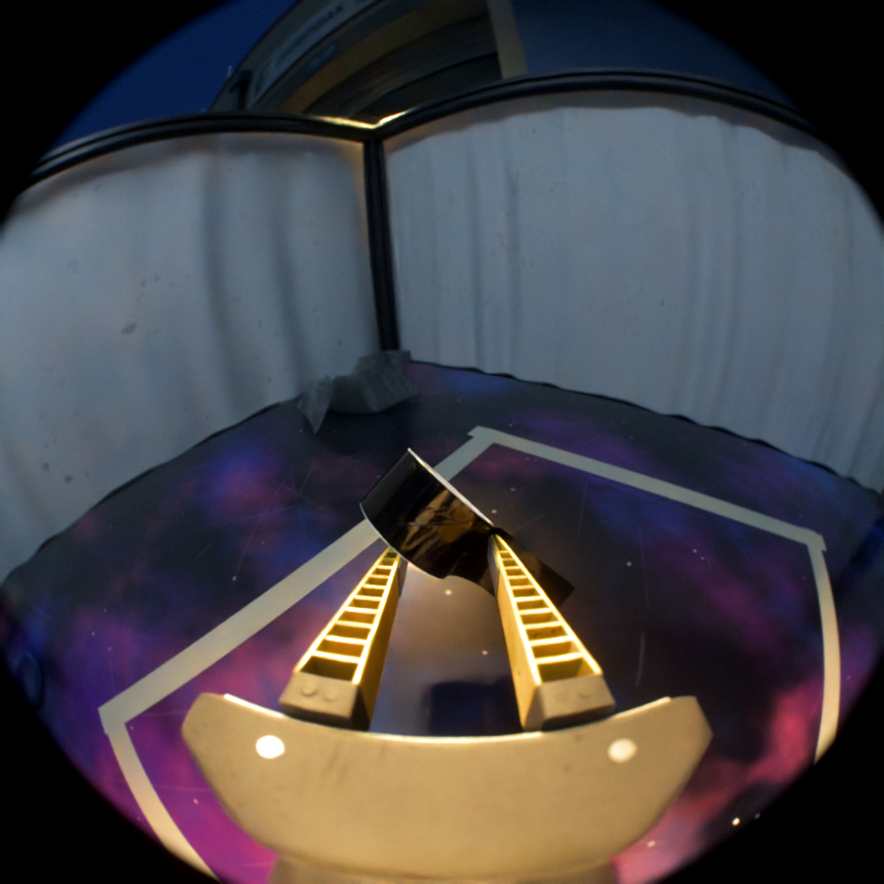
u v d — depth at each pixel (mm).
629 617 200
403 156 572
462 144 490
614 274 470
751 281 304
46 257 129
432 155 530
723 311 357
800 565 169
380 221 655
